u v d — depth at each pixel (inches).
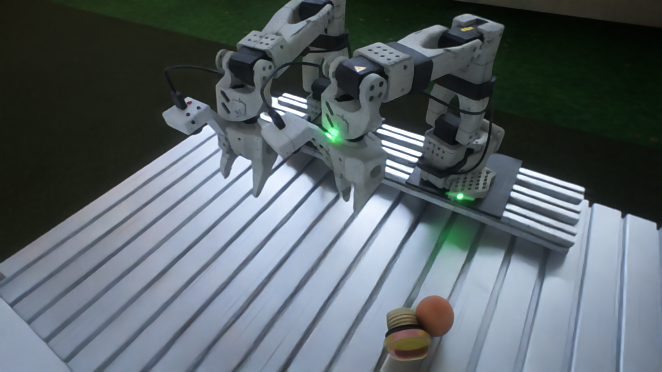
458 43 13.68
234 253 19.99
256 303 17.75
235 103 15.12
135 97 98.56
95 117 91.69
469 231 20.59
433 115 17.83
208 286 18.53
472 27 14.29
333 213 21.93
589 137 79.23
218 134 16.22
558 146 77.27
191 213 22.29
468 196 20.27
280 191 23.71
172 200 23.18
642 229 20.31
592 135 79.72
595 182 68.94
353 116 12.29
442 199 21.83
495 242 19.98
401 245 20.60
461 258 19.28
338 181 15.94
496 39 13.91
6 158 80.30
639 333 16.11
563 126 82.52
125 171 75.72
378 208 22.11
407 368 15.34
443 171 18.03
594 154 74.97
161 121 89.36
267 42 14.58
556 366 15.21
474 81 15.01
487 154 20.53
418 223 21.75
